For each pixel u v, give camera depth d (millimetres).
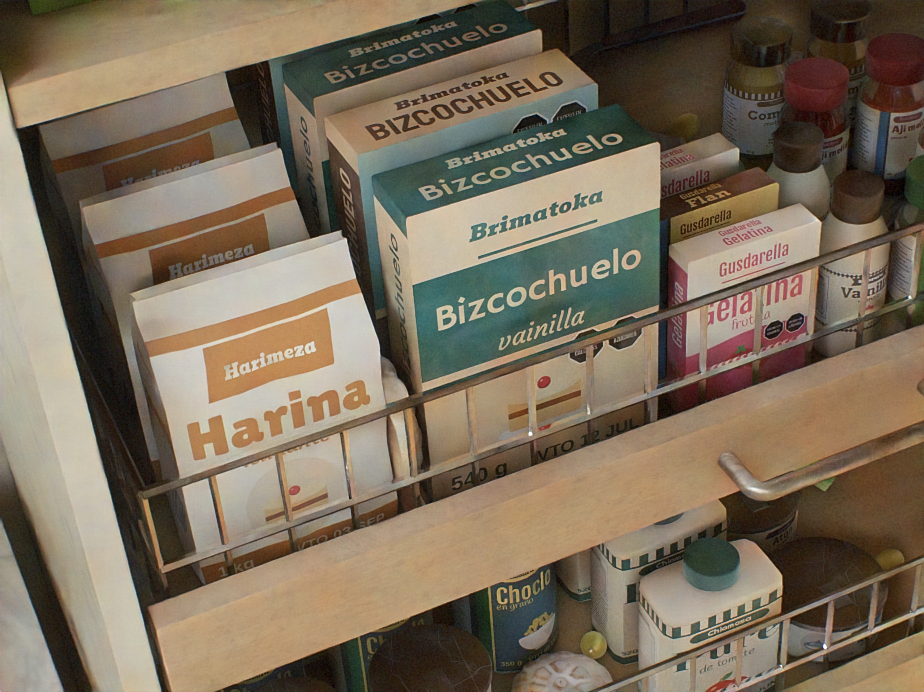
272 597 848
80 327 1070
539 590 1145
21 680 1131
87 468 755
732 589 1083
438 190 821
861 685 1122
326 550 861
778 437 944
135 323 834
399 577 879
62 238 1010
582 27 1309
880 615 1175
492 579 910
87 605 898
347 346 833
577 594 1225
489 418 899
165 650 838
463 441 901
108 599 803
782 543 1248
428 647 1063
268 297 824
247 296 822
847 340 988
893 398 968
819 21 1116
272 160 900
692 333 928
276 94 961
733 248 906
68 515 803
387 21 695
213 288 816
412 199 816
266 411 832
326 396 842
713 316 927
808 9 1322
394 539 864
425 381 866
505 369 857
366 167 854
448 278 834
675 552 1133
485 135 875
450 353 862
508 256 842
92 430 745
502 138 852
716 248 906
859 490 1301
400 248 827
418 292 832
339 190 897
